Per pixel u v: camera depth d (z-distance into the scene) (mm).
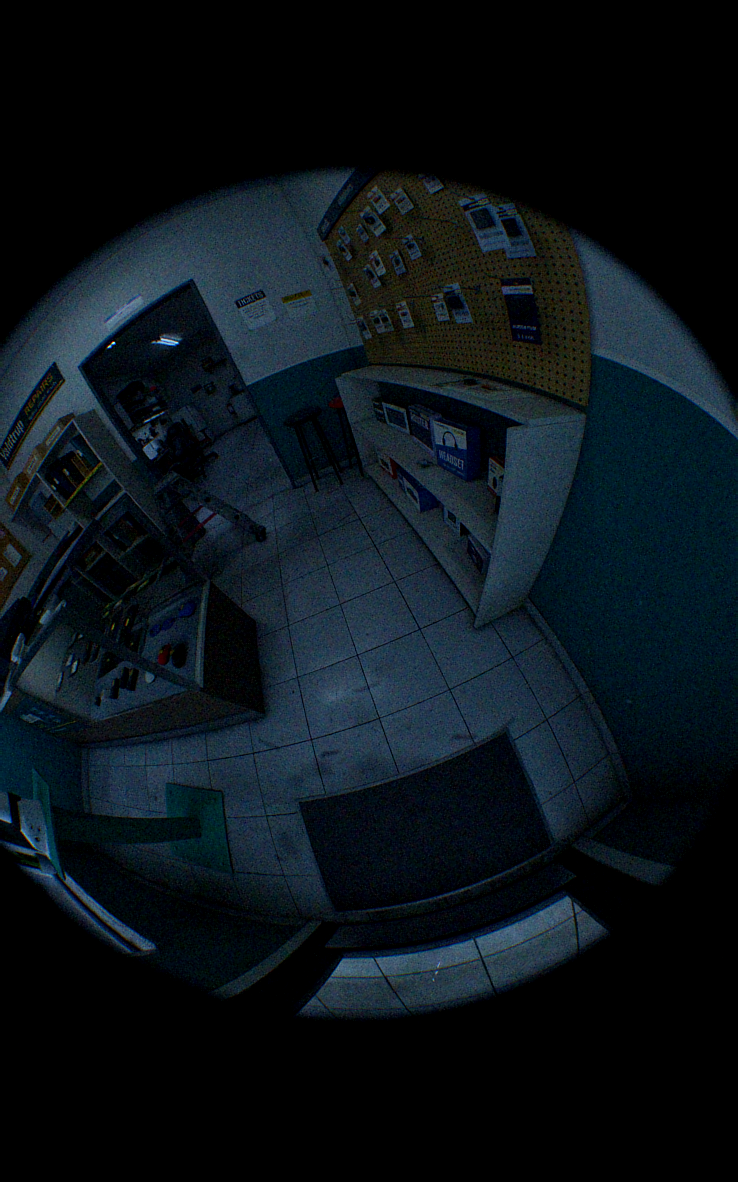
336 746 901
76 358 517
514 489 471
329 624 1244
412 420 1038
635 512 325
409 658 1035
